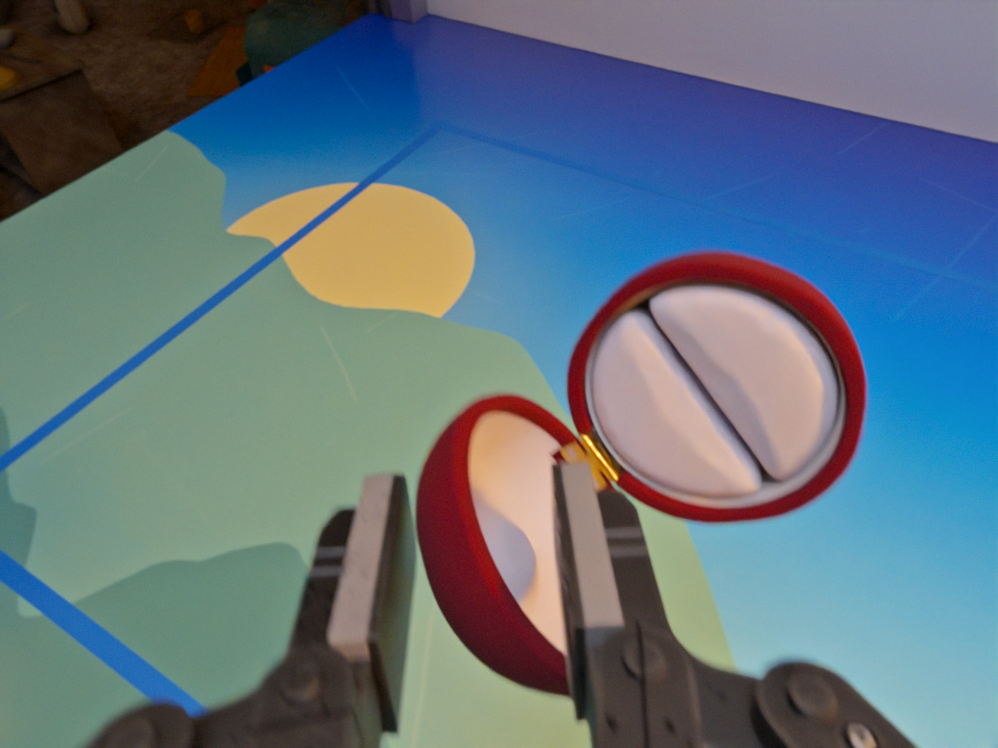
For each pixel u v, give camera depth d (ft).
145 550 1.541
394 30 3.285
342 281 2.116
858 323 1.936
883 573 1.457
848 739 0.258
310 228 2.294
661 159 2.505
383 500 0.388
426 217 2.318
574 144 2.589
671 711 0.271
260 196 2.424
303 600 0.348
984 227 2.194
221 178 2.504
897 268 2.081
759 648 1.363
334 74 3.010
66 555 1.539
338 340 1.951
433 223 2.295
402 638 0.375
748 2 2.621
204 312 2.040
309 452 1.701
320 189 2.442
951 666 1.334
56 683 1.361
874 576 1.453
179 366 1.903
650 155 2.525
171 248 2.245
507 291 2.066
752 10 2.632
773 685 0.278
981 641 1.363
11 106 6.675
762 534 1.522
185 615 1.441
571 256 2.164
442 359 1.892
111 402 1.825
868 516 1.544
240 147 2.639
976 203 2.275
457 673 1.347
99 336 1.988
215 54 9.728
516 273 2.118
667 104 2.761
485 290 2.071
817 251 2.144
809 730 0.262
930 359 1.841
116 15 10.743
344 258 2.189
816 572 1.462
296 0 5.611
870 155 2.478
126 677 1.363
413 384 1.836
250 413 1.787
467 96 2.852
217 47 9.872
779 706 0.271
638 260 2.141
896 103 2.582
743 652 1.359
